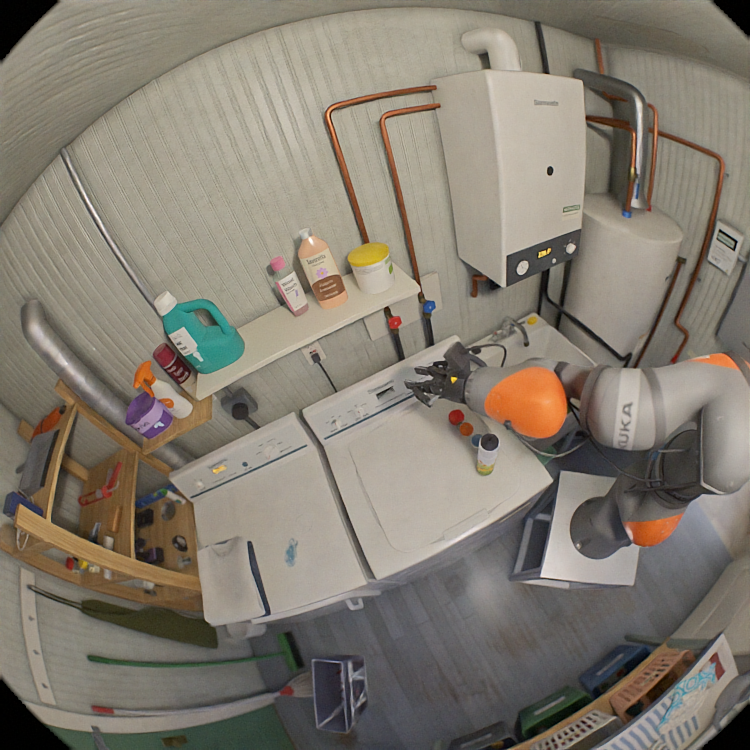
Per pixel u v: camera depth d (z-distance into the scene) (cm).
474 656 110.9
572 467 169.4
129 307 69.3
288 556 91.3
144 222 57.5
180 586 76.7
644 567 109.8
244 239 74.7
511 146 57.7
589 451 172.1
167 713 37.9
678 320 103.0
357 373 127.7
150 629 72.4
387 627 133.5
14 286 39.8
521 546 137.4
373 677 112.1
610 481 89.6
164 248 65.0
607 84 54.6
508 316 129.5
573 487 93.5
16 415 58.7
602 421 38.2
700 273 82.5
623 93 52.0
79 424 80.4
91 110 25.0
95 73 14.4
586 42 51.1
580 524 78.9
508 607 126.0
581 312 120.1
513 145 57.7
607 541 65.5
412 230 94.1
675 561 101.3
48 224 39.3
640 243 76.8
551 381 47.4
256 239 76.3
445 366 71.4
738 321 63.8
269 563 90.4
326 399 113.6
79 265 52.7
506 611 124.7
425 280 107.5
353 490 104.3
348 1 32.1
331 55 47.8
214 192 62.3
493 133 55.2
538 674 91.7
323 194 75.5
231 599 77.0
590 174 101.3
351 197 75.8
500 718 77.3
